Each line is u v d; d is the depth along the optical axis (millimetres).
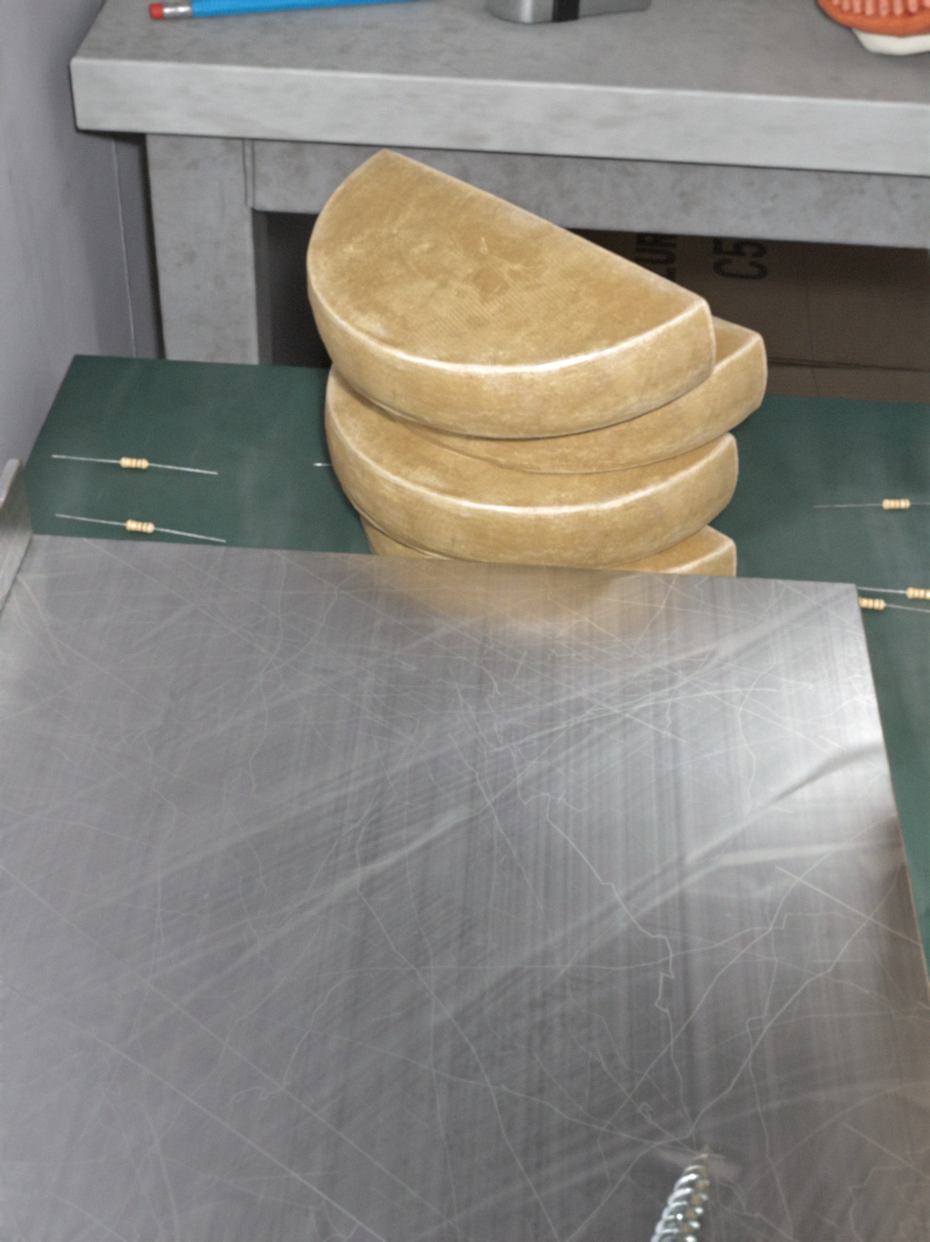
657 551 532
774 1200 331
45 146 646
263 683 438
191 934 376
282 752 420
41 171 642
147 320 841
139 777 412
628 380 477
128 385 651
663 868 395
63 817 401
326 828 401
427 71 635
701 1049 357
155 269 852
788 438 639
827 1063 356
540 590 470
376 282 507
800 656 453
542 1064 353
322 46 649
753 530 595
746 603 469
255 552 479
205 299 718
